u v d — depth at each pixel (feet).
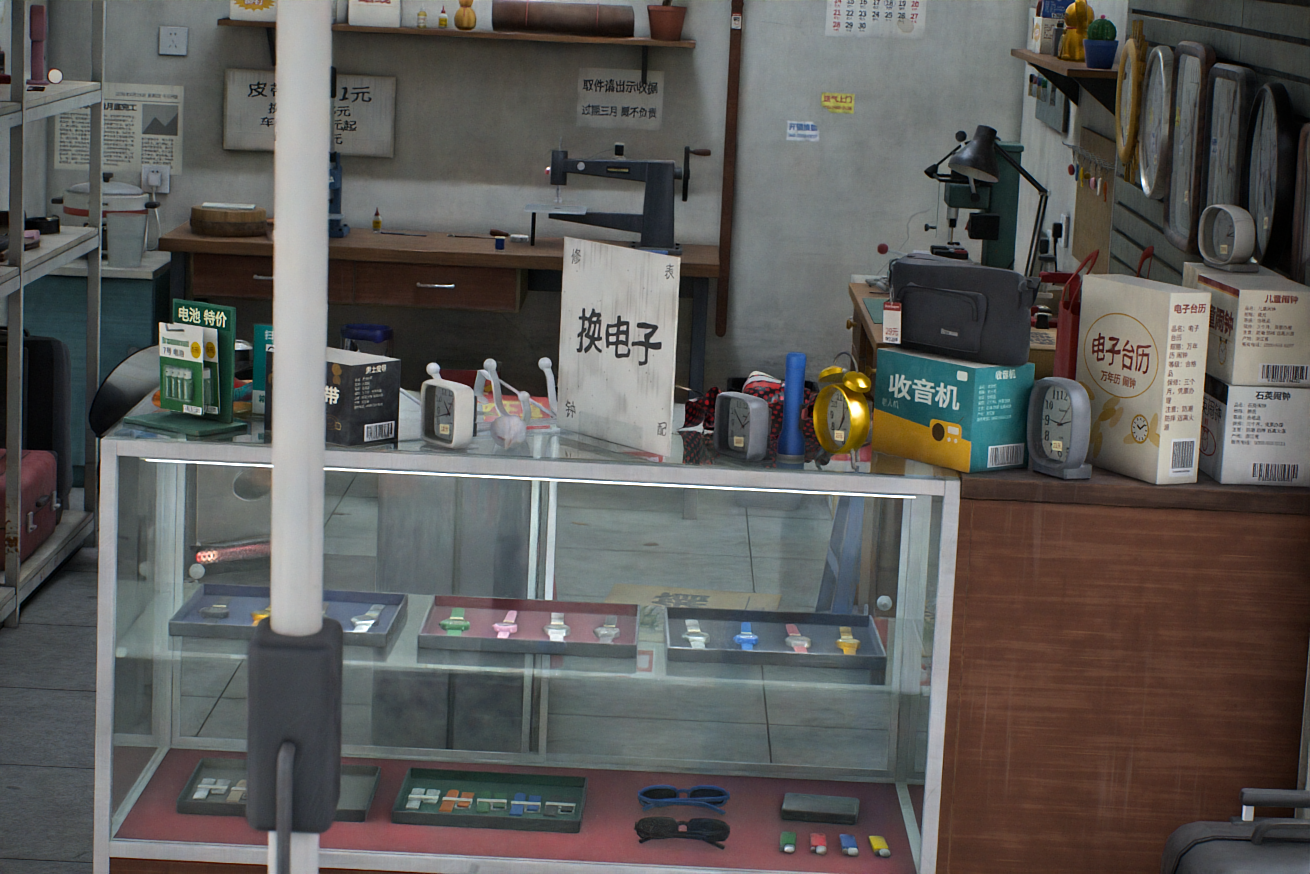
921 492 13.842
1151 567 13.889
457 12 29.571
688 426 14.727
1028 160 29.383
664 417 13.855
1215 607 13.917
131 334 28.874
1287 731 14.011
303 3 7.614
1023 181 29.720
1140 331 13.928
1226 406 13.917
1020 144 27.775
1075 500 13.828
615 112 30.163
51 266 24.196
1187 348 13.811
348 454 13.840
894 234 30.345
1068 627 13.940
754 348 30.550
